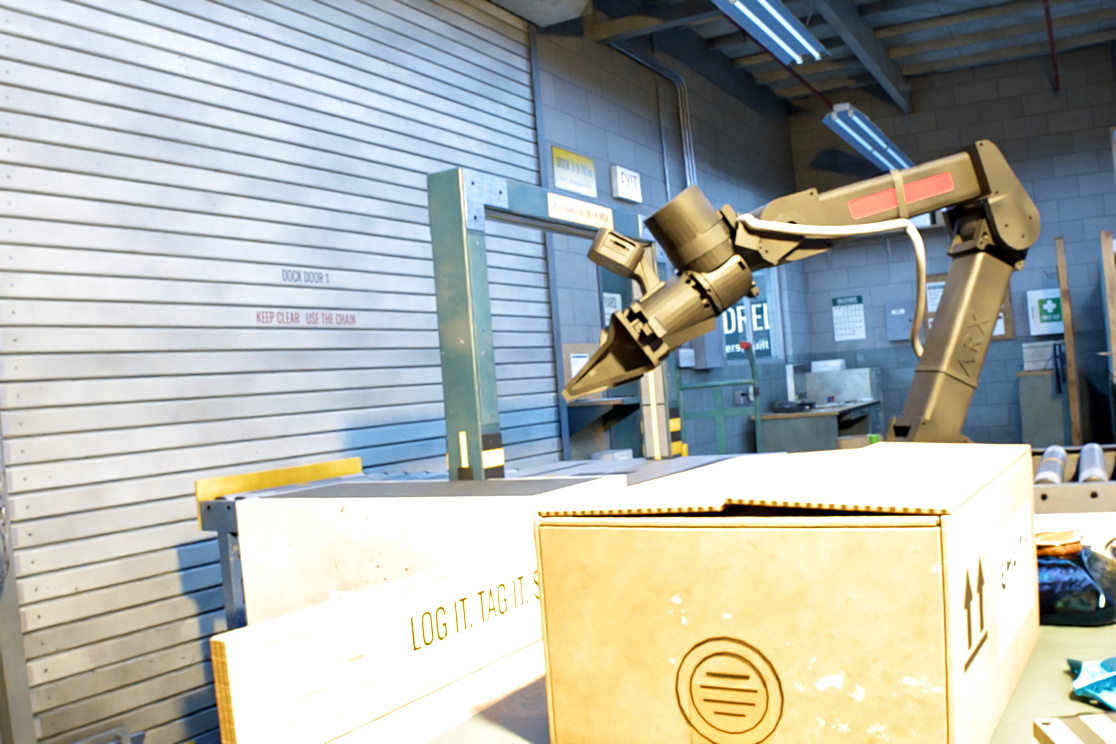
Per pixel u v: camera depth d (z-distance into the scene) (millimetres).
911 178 938
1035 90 8448
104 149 2822
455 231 1810
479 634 793
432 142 4303
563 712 576
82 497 2686
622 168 6027
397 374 3971
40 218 2628
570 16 5017
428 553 1515
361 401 3770
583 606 566
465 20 4583
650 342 856
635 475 2180
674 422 2561
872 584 469
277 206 3448
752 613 506
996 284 952
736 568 511
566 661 574
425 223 4208
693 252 897
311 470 2798
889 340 9172
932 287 9011
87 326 2753
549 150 5342
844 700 478
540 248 5034
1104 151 8168
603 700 560
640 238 2468
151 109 2981
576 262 5511
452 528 1490
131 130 2912
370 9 3967
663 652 537
